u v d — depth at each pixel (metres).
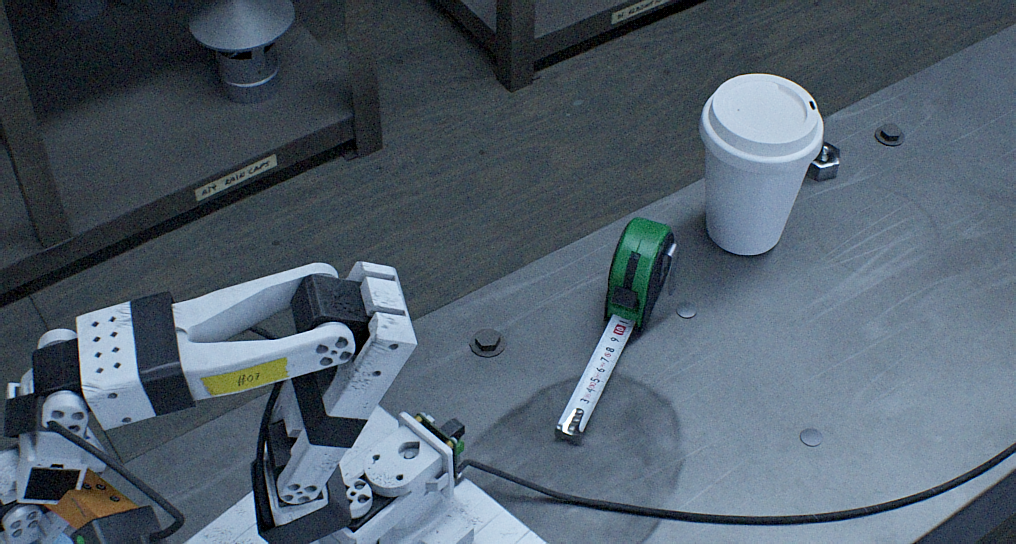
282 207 2.320
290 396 0.744
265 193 2.342
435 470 0.829
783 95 1.004
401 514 0.826
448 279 2.213
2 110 1.899
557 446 0.939
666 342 1.002
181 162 2.248
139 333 0.658
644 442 0.941
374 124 2.368
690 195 1.105
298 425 0.741
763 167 0.968
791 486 0.918
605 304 0.997
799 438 0.944
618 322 1.003
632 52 2.608
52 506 0.685
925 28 2.679
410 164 2.393
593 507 0.906
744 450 0.938
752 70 2.577
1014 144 1.153
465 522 0.861
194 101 2.352
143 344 0.653
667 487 0.917
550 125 2.465
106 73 2.404
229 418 0.952
